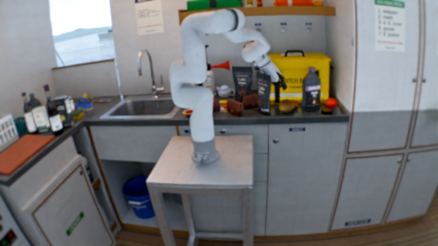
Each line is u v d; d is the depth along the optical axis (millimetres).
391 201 1365
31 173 1005
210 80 1685
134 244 1659
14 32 1506
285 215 1505
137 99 1819
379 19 1023
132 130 1445
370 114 1199
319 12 1325
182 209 1908
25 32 1628
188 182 968
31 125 1330
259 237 1645
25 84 1677
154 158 1490
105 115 1558
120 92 2145
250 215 982
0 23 1344
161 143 1444
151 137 1441
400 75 1096
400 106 1151
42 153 1099
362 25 1053
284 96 1463
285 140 1324
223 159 1107
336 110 1326
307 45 1631
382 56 1084
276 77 1310
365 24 1048
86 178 1419
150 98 1811
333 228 1499
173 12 1687
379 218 1425
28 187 970
